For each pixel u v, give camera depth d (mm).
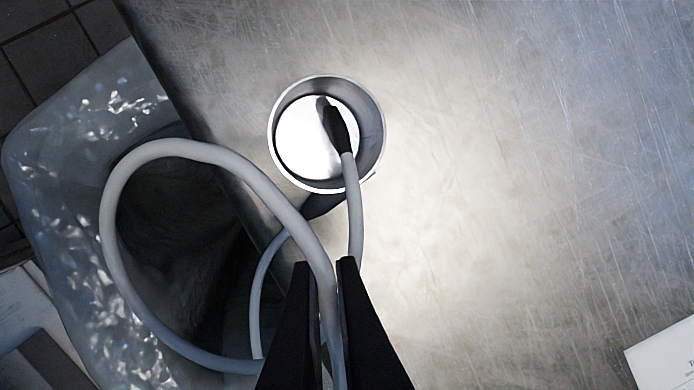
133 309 171
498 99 259
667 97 270
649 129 270
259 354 244
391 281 257
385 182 254
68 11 1066
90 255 429
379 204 254
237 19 240
